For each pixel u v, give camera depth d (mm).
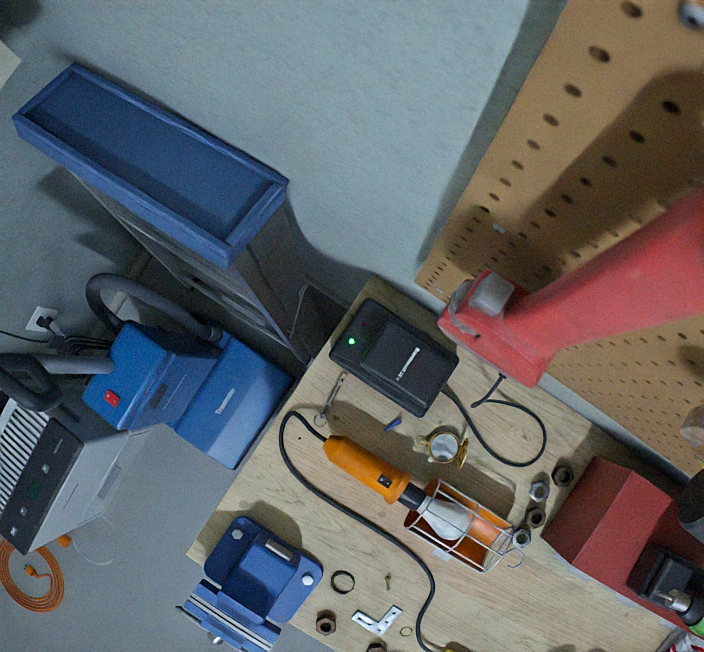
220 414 1740
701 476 392
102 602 1797
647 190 194
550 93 181
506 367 361
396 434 941
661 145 165
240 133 623
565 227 274
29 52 849
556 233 288
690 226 119
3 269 1166
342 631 917
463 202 335
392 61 281
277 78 399
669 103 148
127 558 1809
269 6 295
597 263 185
